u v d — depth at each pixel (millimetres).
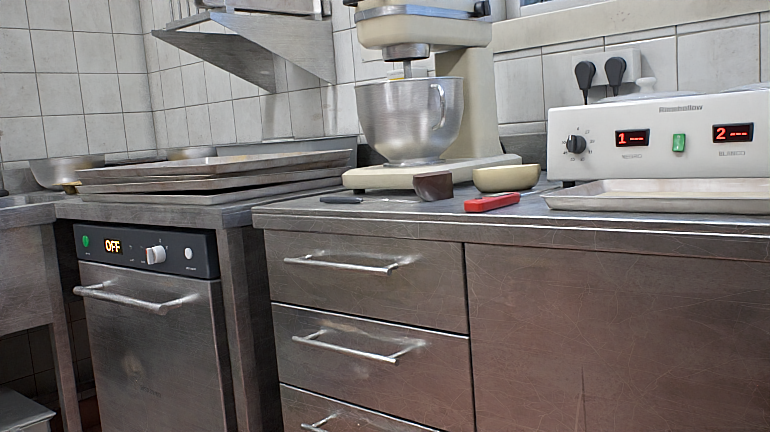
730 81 1302
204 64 2437
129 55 2644
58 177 2208
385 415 1125
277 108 2205
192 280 1396
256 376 1350
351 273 1128
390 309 1080
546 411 913
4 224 1685
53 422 2459
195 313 1406
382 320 1106
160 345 1525
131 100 2655
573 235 827
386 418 1123
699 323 761
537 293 896
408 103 1231
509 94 1627
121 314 1632
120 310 1632
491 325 953
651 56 1393
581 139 1098
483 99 1421
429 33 1275
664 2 1354
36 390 2421
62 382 1811
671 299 778
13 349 2360
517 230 878
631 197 813
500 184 1141
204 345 1401
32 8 2378
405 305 1057
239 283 1314
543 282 887
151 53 2662
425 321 1034
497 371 958
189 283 1404
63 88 2463
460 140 1439
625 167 1063
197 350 1422
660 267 782
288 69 2140
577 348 868
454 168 1256
